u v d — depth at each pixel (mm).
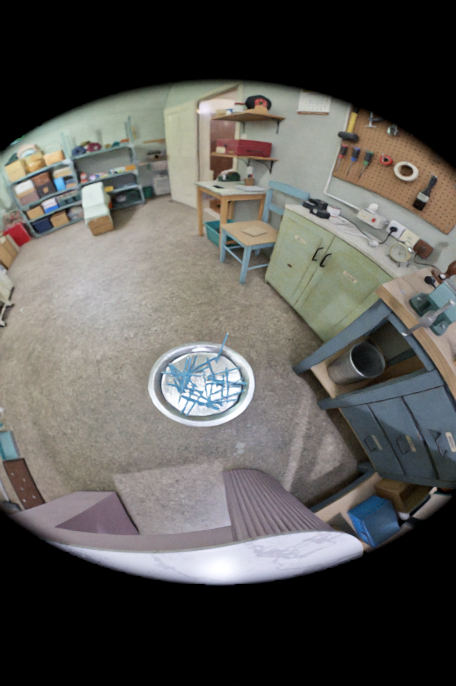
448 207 312
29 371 1088
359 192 671
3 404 907
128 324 1342
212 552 165
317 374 965
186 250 1847
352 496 559
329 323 1093
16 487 534
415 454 409
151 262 1736
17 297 1517
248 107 477
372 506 441
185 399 527
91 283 1586
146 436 935
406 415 466
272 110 537
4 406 900
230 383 518
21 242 2204
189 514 665
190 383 555
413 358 751
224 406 518
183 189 2400
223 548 174
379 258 635
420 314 357
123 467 813
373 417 636
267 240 1228
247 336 1309
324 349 825
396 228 608
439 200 328
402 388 475
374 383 837
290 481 789
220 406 510
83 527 307
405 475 440
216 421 481
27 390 1005
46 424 894
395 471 501
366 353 848
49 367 1123
